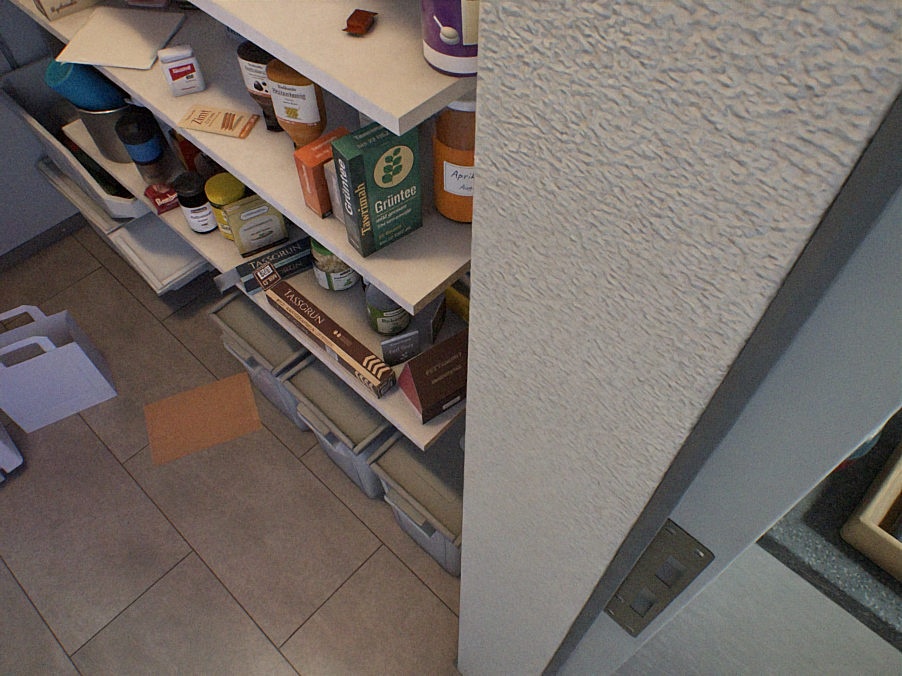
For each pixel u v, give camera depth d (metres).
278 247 1.313
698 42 0.205
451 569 1.454
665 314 0.290
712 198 0.236
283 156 0.927
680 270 0.268
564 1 0.230
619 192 0.266
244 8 0.668
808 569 0.638
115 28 1.095
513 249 0.340
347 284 1.238
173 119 0.970
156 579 1.497
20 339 1.624
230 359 1.834
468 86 0.620
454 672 1.396
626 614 0.602
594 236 0.291
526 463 0.493
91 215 1.764
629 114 0.239
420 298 0.786
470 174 0.783
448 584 1.498
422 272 0.809
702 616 0.858
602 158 0.261
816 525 0.654
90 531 1.558
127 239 1.748
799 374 0.291
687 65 0.212
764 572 0.694
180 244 1.787
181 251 1.782
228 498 1.607
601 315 0.322
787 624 0.725
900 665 0.628
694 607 0.858
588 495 0.453
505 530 0.622
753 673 0.854
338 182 0.755
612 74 0.234
